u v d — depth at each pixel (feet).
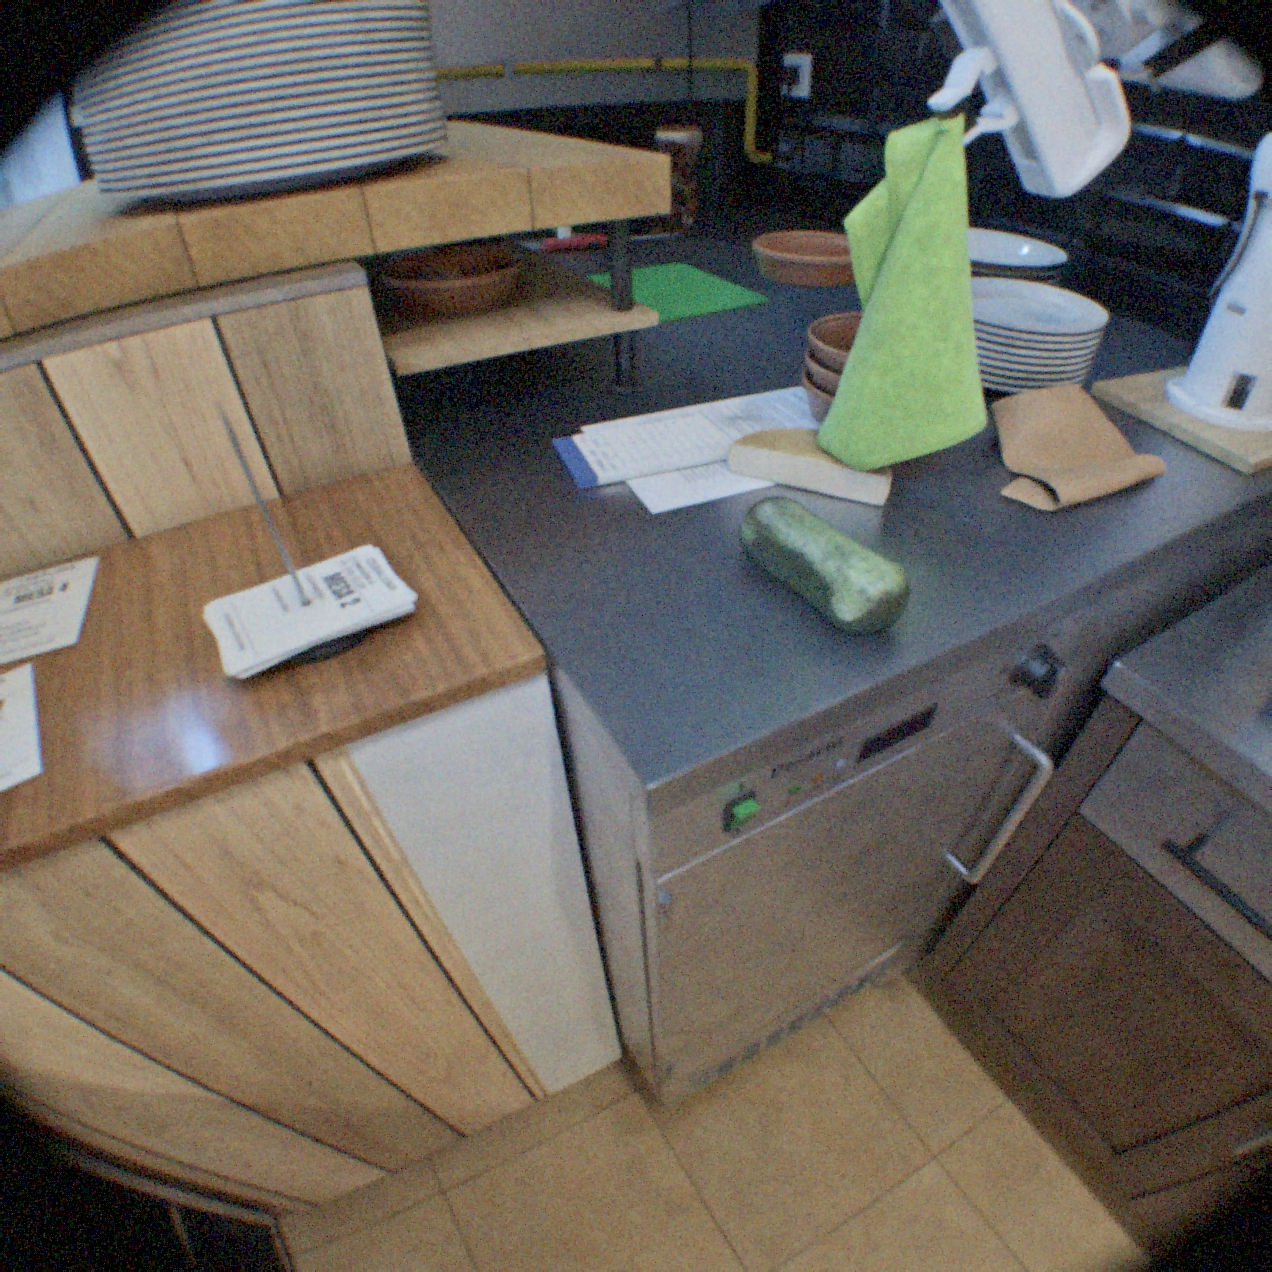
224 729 1.306
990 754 2.170
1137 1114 2.658
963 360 1.650
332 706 1.354
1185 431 2.272
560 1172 3.314
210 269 1.627
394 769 1.509
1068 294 2.605
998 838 2.401
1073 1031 2.873
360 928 1.809
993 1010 3.358
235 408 1.751
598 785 1.629
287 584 1.536
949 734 1.868
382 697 1.372
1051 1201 3.127
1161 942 2.277
